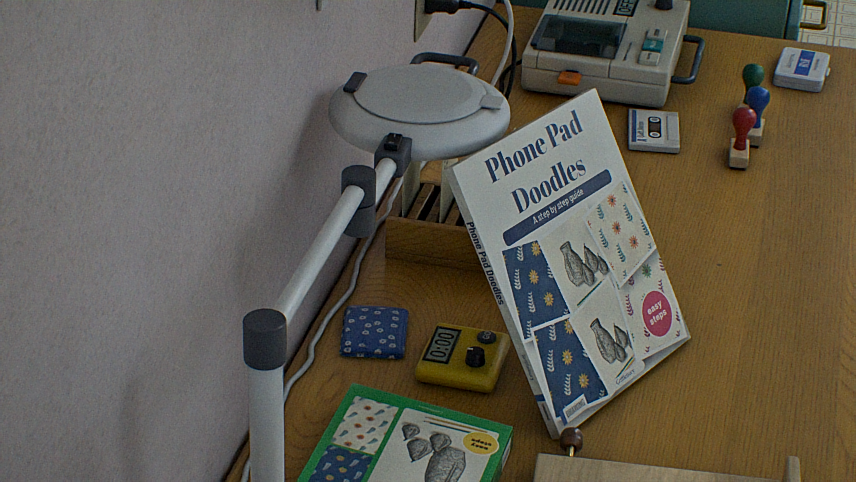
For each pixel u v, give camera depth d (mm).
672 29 2317
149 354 1335
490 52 2375
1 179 1034
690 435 1632
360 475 1513
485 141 1615
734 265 1904
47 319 1132
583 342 1652
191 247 1394
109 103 1180
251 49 1468
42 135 1081
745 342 1772
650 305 1728
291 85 1601
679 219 1989
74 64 1113
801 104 2263
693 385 1703
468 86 1664
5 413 1090
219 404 1533
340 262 1890
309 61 1648
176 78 1300
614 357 1679
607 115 2217
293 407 1651
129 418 1313
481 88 1667
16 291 1079
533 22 2469
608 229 1702
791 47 2374
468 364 1680
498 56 2364
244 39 1445
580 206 1679
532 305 1611
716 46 2416
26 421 1124
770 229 1975
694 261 1908
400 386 1686
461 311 1806
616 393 1673
